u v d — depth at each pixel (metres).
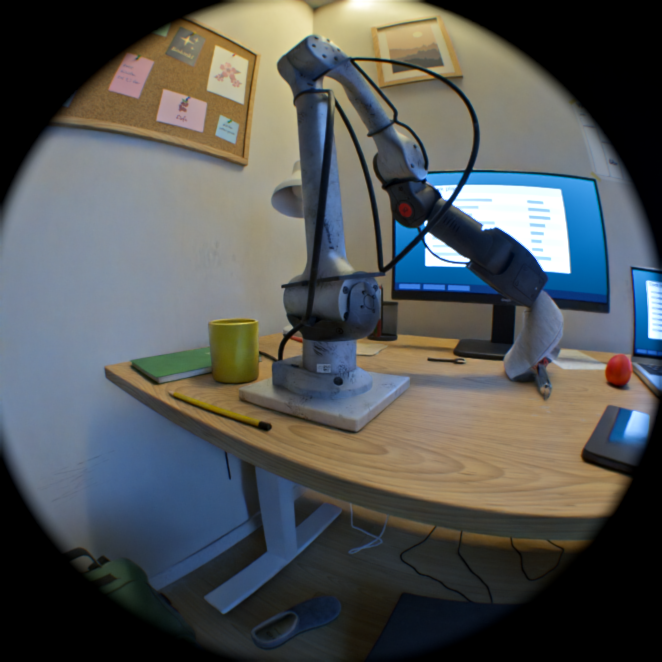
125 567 0.327
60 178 0.371
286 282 1.017
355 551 0.831
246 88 0.722
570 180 0.455
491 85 0.640
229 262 0.804
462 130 0.742
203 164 0.677
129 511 0.541
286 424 0.298
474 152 0.229
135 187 0.532
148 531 0.578
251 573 0.686
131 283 0.567
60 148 0.347
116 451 0.536
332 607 0.556
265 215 0.900
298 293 0.364
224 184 0.749
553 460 0.184
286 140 0.933
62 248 0.414
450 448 0.237
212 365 0.431
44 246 0.377
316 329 0.344
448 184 0.616
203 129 0.639
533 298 0.390
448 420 0.295
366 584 0.680
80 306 0.467
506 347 0.610
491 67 0.614
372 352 0.624
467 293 0.617
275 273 0.967
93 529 0.442
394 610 0.504
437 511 0.169
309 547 0.862
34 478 0.343
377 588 0.658
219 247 0.768
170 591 0.564
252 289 0.888
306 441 0.263
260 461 0.252
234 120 0.717
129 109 0.446
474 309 0.821
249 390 0.354
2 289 0.306
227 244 0.790
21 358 0.352
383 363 0.549
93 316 0.495
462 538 0.828
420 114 0.802
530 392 0.351
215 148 0.687
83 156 0.401
